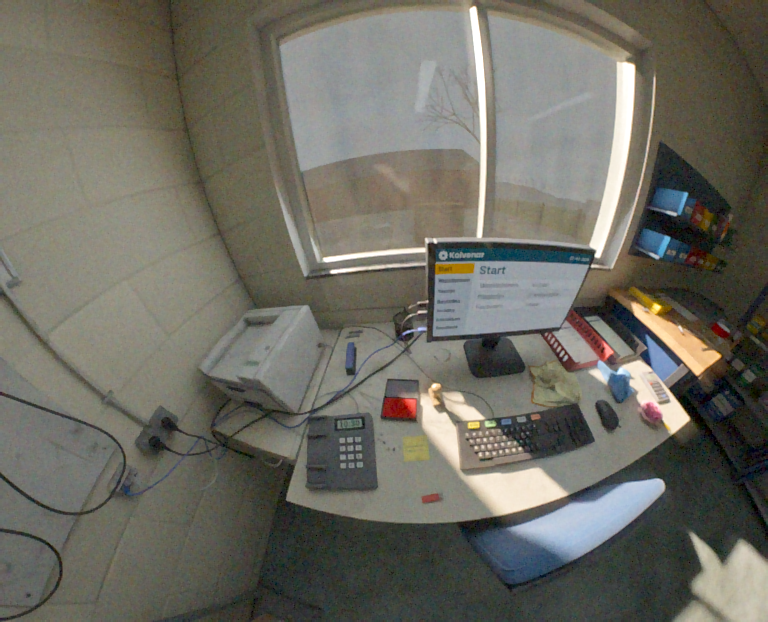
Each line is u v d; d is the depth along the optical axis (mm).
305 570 384
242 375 399
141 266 273
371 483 327
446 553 462
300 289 768
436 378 580
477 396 503
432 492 311
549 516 200
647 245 380
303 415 531
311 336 678
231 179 453
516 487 277
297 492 313
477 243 372
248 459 608
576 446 291
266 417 514
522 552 123
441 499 295
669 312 379
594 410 353
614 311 636
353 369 620
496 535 202
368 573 403
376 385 584
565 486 235
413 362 647
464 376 570
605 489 171
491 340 625
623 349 472
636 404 298
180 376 401
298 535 536
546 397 439
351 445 393
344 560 454
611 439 266
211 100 243
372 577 387
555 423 358
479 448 364
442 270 420
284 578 325
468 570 371
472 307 481
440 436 424
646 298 445
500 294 448
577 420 340
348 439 400
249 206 528
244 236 605
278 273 719
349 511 285
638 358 417
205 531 246
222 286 626
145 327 293
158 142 205
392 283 731
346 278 726
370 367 648
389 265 702
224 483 434
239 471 532
